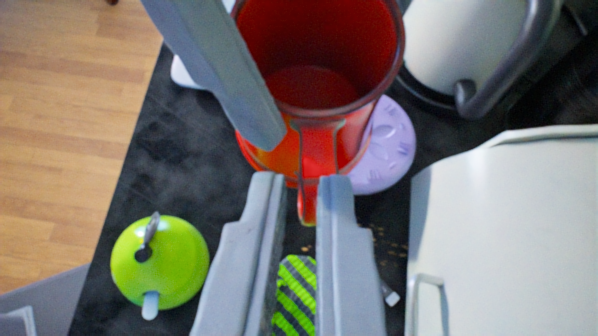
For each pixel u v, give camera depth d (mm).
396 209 457
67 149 1450
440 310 346
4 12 1665
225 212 451
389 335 409
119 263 351
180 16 113
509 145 347
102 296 416
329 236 114
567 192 311
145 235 347
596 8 571
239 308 91
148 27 1654
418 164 478
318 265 107
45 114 1499
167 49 529
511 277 309
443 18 406
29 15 1663
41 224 1349
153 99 501
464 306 328
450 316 336
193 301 416
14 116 1493
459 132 495
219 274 100
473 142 490
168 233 359
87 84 1550
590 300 279
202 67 132
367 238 112
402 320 414
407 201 461
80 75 1564
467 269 336
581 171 313
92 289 418
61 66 1577
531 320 291
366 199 460
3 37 1620
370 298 94
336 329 86
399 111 424
